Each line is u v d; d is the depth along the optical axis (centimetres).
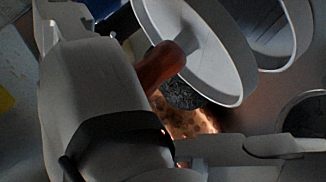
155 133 17.0
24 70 127.8
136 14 36.6
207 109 58.0
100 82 17.3
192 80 38.4
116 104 16.9
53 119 18.0
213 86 37.1
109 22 41.0
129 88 17.6
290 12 28.7
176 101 42.9
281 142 19.9
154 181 14.5
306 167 19.9
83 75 17.5
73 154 15.8
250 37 38.3
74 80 17.2
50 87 18.3
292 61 32.3
